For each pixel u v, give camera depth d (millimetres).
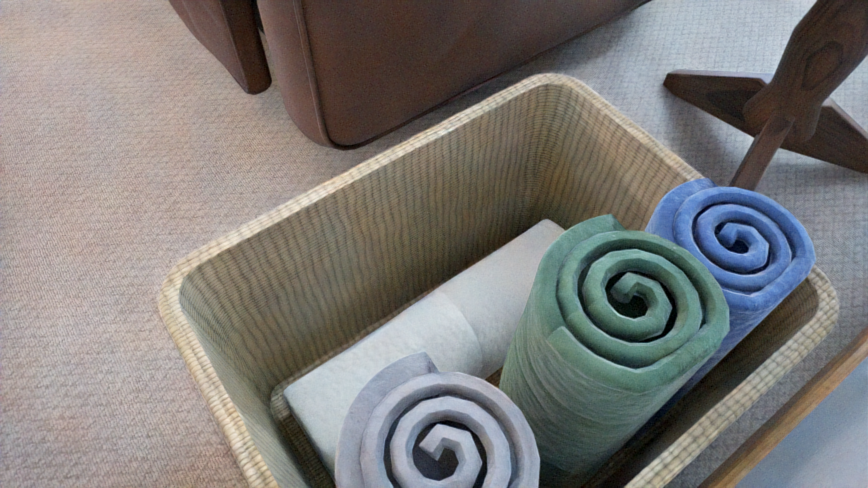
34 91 996
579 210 698
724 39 1080
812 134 816
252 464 398
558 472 450
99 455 663
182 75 1019
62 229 836
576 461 417
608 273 335
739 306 382
